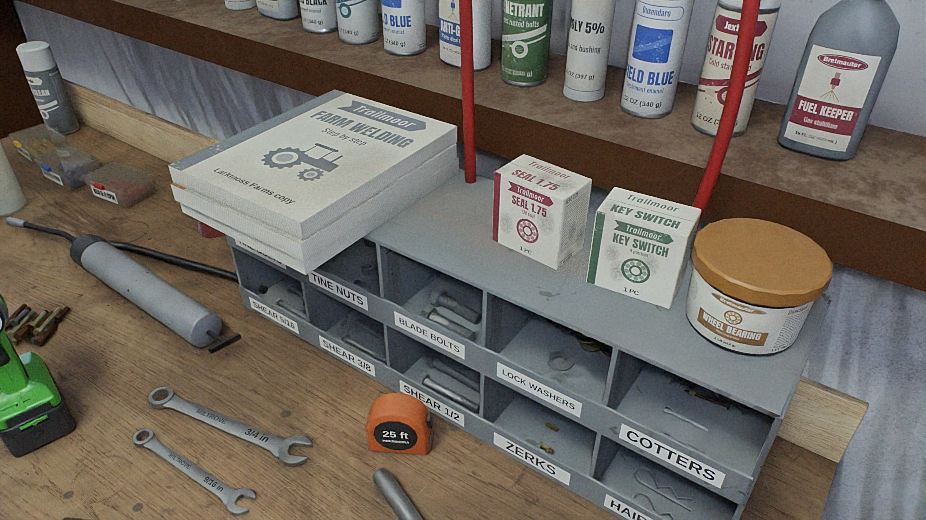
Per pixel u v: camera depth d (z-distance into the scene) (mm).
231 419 860
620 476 794
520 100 903
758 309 579
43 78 1455
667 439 648
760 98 909
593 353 791
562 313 666
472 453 825
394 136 838
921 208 682
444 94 920
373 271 915
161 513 758
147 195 1317
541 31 898
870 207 684
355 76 1003
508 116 873
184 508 763
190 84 1655
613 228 653
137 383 918
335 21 1130
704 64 793
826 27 700
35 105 2125
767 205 728
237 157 792
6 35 1991
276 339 989
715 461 626
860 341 956
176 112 1746
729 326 603
